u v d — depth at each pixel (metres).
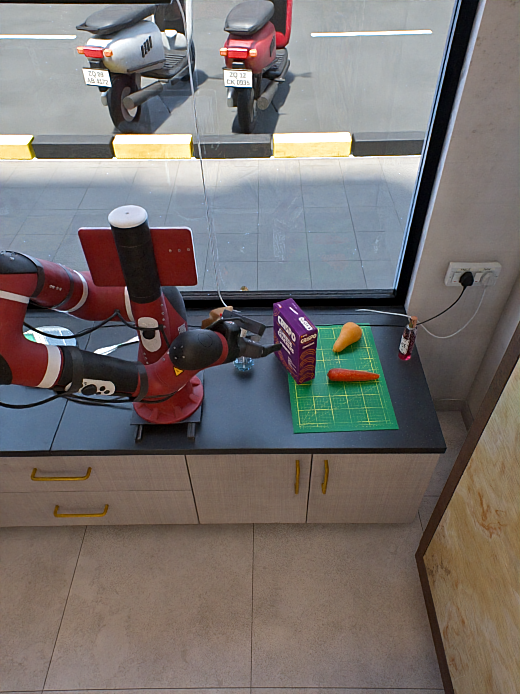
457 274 1.647
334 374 1.570
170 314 1.330
